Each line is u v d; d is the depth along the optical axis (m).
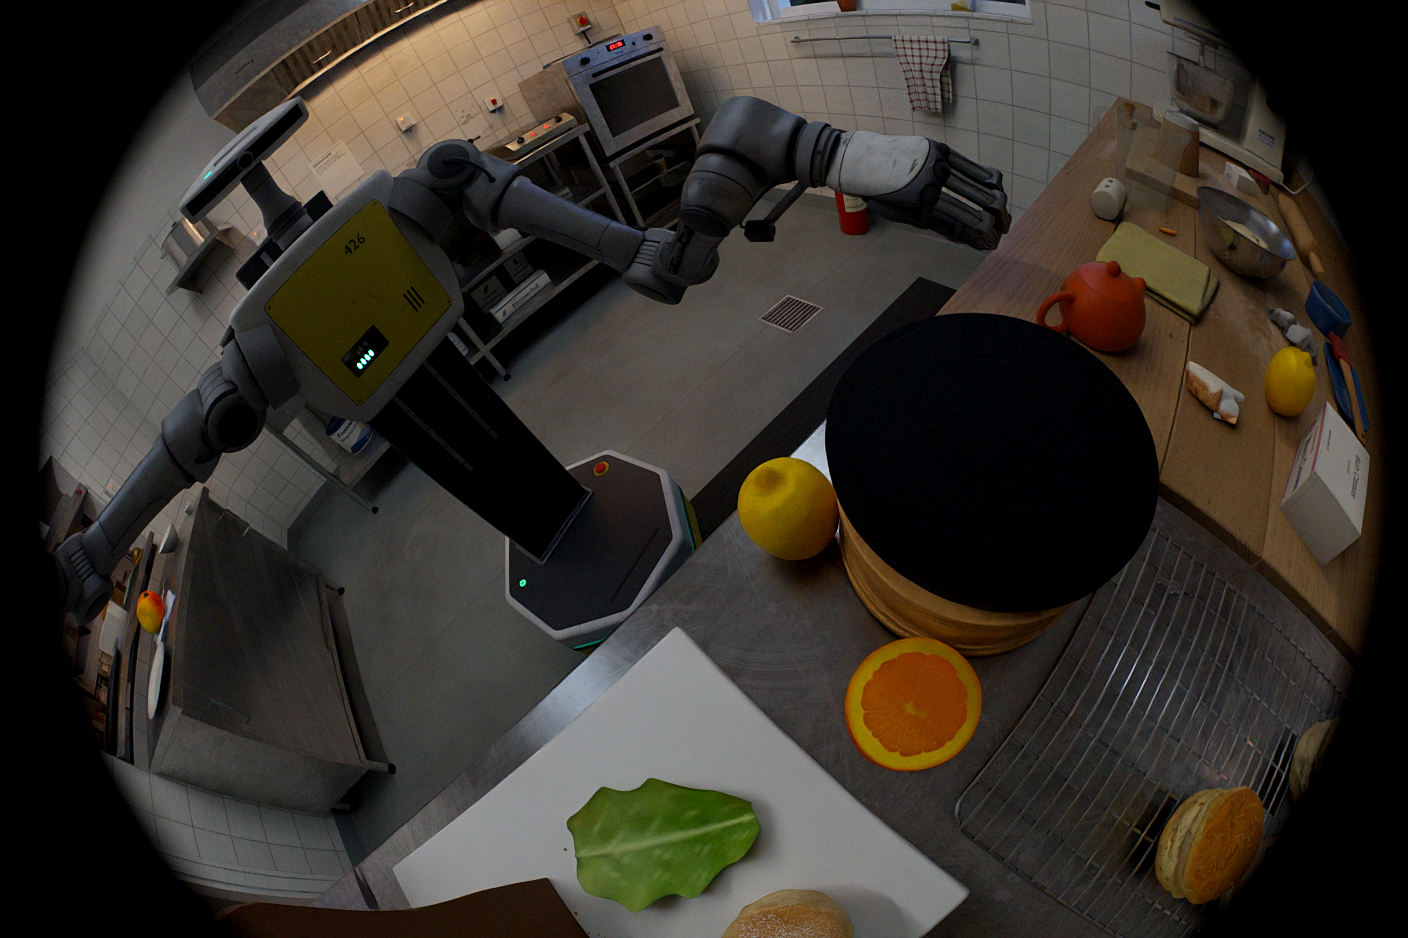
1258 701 0.126
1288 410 0.190
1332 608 0.114
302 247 0.384
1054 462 0.177
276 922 0.052
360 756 1.083
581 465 1.341
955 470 0.192
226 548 1.128
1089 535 0.154
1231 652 0.153
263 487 1.914
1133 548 0.146
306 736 0.927
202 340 1.312
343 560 1.906
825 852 0.197
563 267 2.258
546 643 1.341
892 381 0.229
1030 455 0.183
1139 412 0.175
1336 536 0.117
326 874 0.758
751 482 0.280
